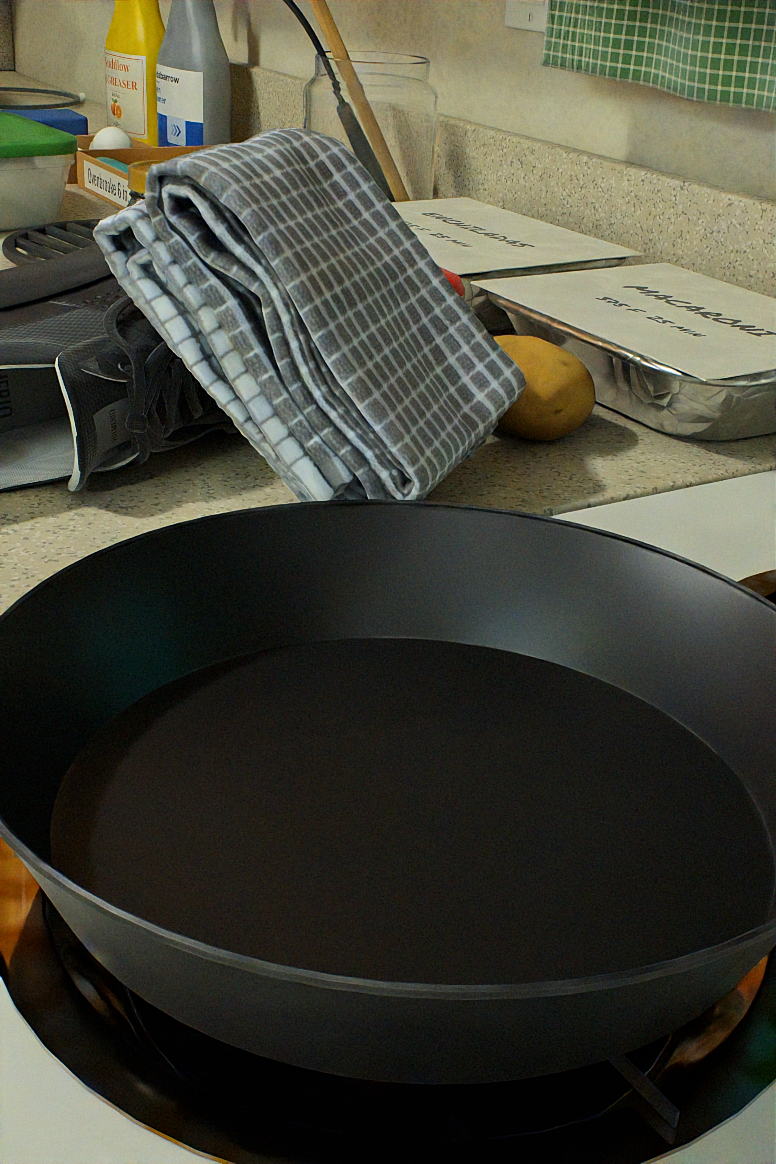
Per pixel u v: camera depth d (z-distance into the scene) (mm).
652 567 473
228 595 480
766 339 773
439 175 1190
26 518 623
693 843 397
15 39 2134
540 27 1062
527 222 1035
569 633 487
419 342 629
